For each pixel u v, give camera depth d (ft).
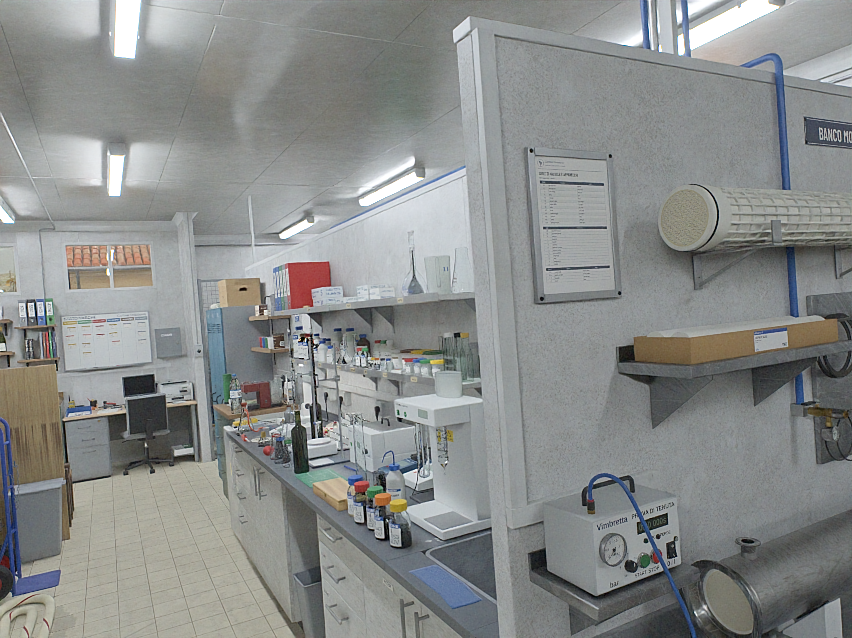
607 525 3.688
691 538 4.867
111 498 19.739
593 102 4.474
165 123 13.195
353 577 7.251
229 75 10.882
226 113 12.847
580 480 4.344
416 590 5.387
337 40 9.771
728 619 4.286
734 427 5.140
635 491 4.113
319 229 31.129
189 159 16.198
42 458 15.840
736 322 4.794
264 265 19.003
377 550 6.303
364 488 7.099
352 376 12.861
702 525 4.931
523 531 4.103
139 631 10.923
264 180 19.281
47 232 23.512
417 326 10.023
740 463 5.167
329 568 7.858
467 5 8.975
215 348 19.573
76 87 10.914
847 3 9.828
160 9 8.418
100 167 16.341
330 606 7.849
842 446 5.787
